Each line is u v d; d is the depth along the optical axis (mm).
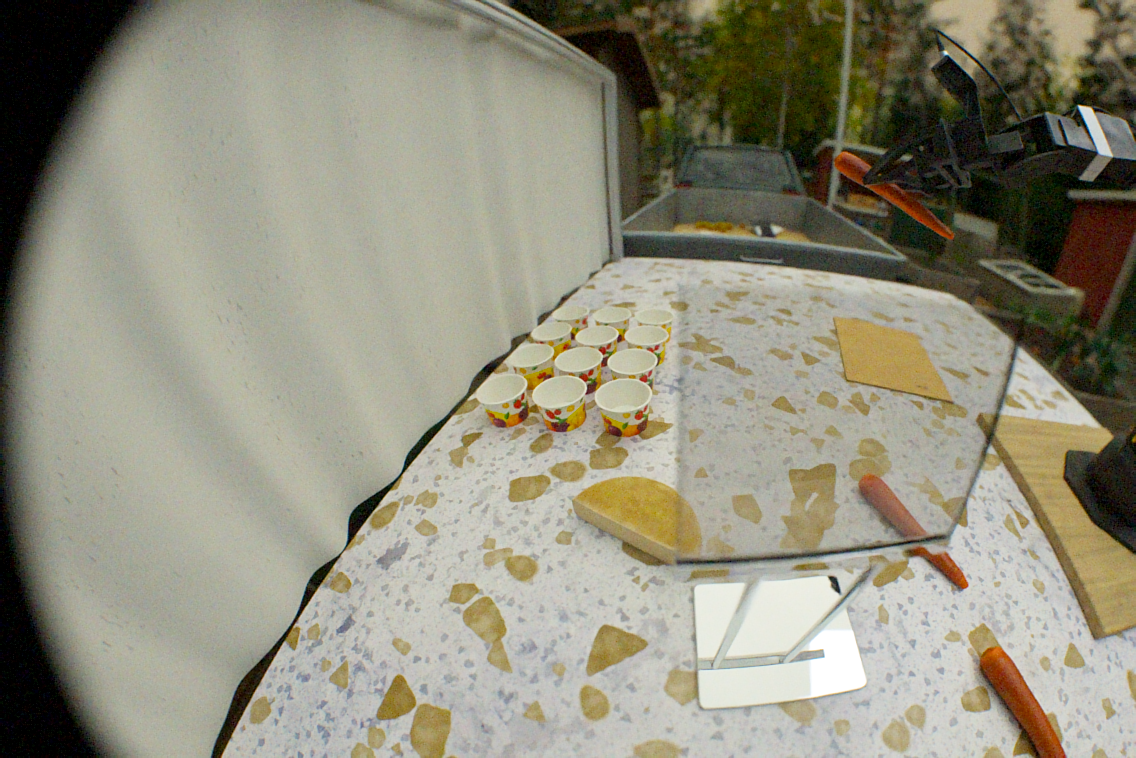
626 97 4303
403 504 363
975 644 226
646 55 3684
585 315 677
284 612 216
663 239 1333
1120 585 207
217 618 147
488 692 218
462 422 489
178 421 138
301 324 250
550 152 693
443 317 473
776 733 199
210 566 150
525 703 215
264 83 132
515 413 473
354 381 327
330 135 225
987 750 151
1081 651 184
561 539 343
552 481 405
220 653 143
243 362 201
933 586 282
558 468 421
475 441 457
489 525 351
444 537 334
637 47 3422
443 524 347
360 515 493
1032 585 257
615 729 205
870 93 10104
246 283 189
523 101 535
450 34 312
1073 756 114
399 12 225
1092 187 3085
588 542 341
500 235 590
